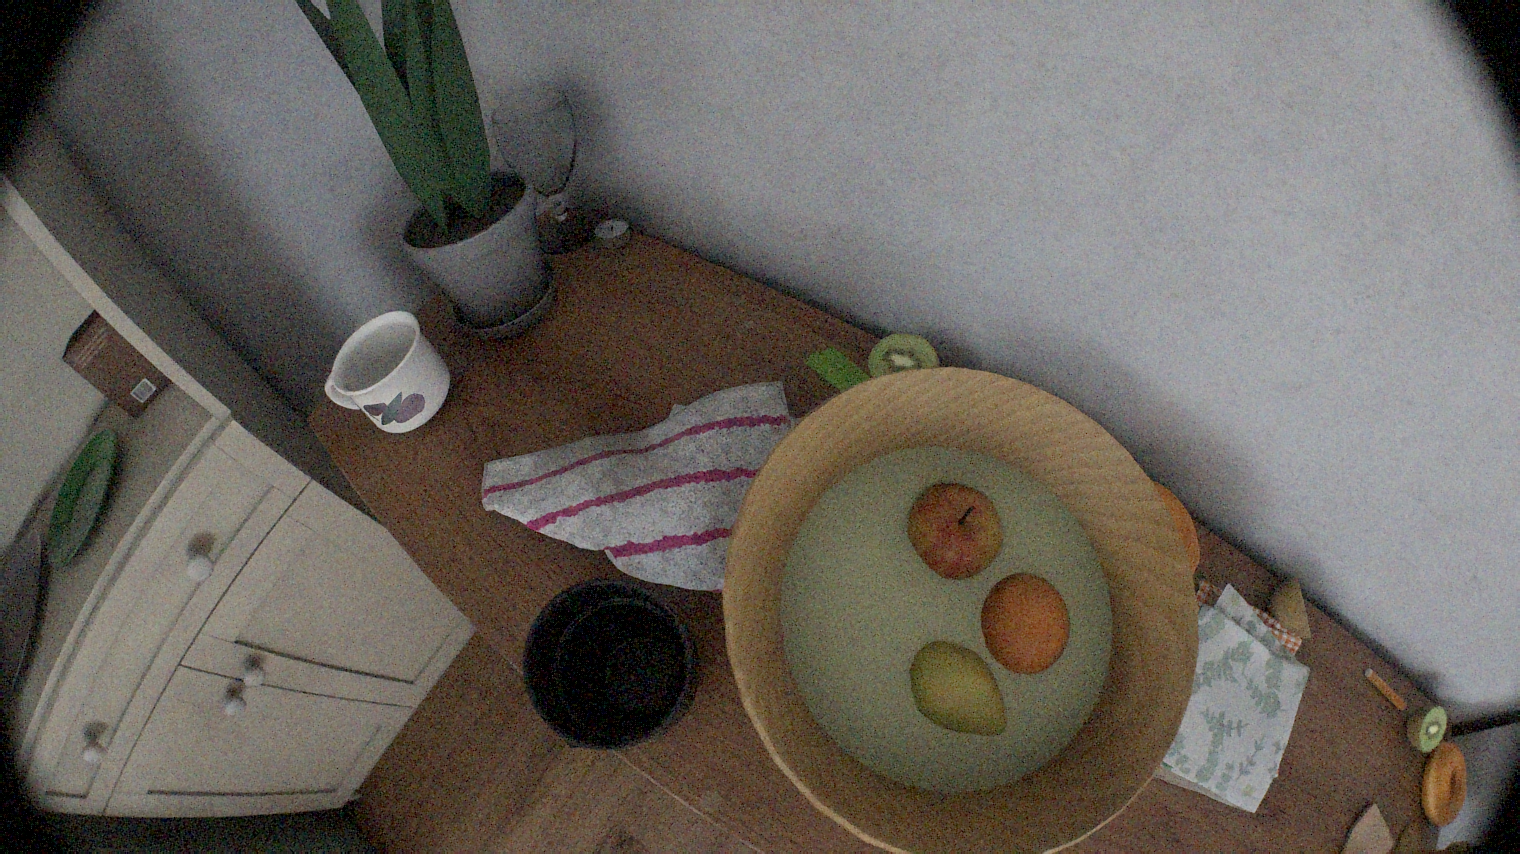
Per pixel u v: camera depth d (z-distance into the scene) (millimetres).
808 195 389
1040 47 204
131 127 248
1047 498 312
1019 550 293
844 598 278
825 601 277
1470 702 190
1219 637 288
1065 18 183
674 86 363
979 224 322
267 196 500
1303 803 216
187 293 444
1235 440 299
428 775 852
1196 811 234
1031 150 258
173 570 328
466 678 978
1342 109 115
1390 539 226
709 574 316
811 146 349
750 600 243
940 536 281
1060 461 303
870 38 255
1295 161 153
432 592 802
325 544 545
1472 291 102
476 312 404
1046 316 345
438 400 381
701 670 301
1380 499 220
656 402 403
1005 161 274
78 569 236
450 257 332
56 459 282
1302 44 109
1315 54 107
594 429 389
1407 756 205
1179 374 300
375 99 228
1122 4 158
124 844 215
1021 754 231
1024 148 259
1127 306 294
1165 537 248
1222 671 276
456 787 848
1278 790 228
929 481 317
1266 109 147
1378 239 139
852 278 435
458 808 824
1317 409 231
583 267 490
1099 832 238
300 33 394
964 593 280
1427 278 124
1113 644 258
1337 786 215
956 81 250
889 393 298
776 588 273
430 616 822
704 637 312
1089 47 188
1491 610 151
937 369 296
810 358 427
